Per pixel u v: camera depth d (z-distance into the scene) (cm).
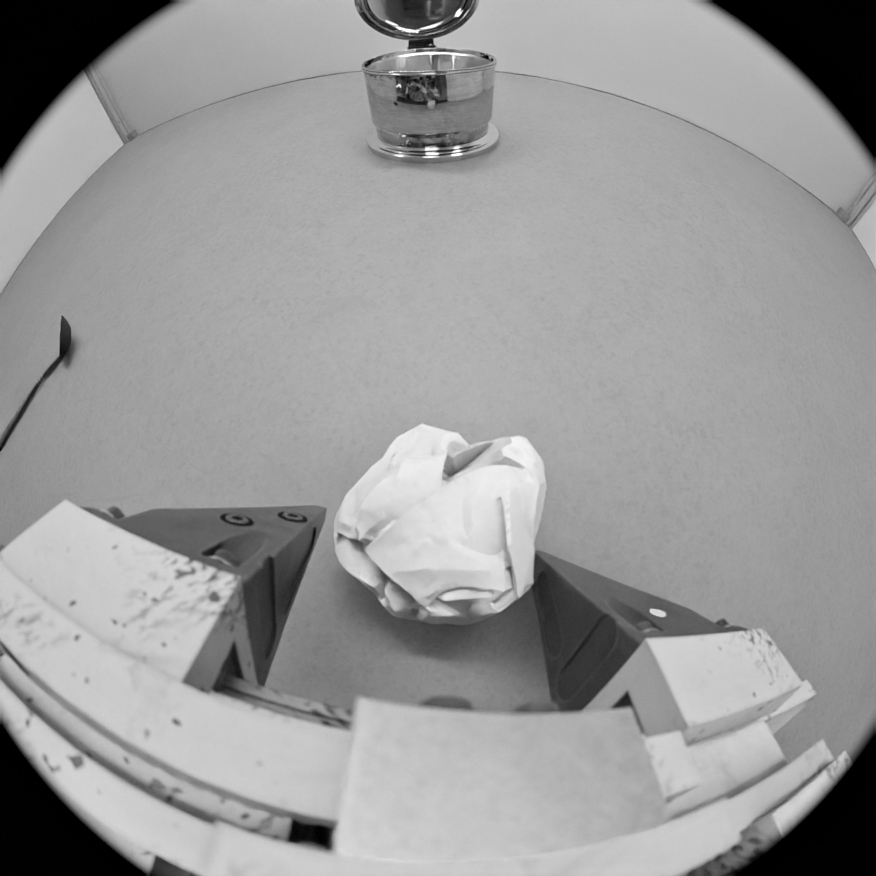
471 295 17.4
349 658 12.4
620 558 13.3
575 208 19.9
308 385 16.1
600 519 13.9
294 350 16.7
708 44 16.0
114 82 23.1
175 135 31.9
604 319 16.9
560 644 8.4
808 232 22.1
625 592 8.5
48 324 19.9
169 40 19.9
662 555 13.3
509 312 17.0
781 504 13.5
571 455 14.7
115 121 31.3
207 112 34.0
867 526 12.5
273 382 16.2
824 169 21.4
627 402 15.4
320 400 15.8
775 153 25.3
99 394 16.7
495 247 18.5
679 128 27.5
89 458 15.3
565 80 30.4
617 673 5.7
